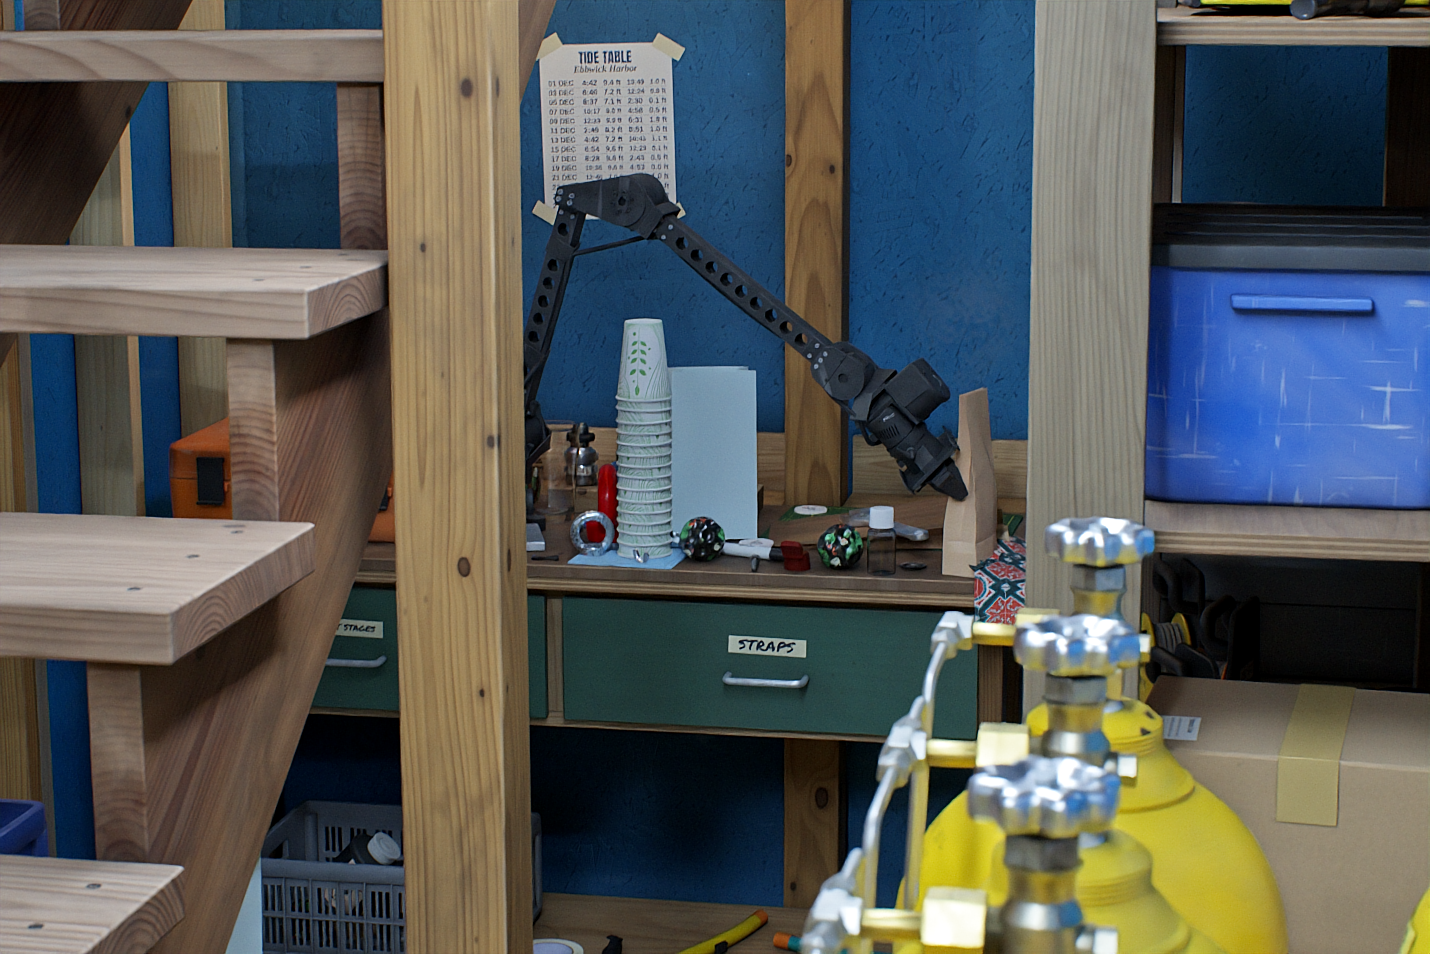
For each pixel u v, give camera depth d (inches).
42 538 76.09
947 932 41.65
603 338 168.68
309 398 80.91
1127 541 59.35
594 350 168.93
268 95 169.87
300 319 76.62
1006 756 51.03
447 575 84.46
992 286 163.47
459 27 81.13
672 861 174.29
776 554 146.39
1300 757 82.46
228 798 75.16
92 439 155.58
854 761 170.71
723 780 172.60
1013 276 163.12
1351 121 157.67
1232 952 58.38
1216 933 58.20
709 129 164.96
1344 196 158.54
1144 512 79.99
